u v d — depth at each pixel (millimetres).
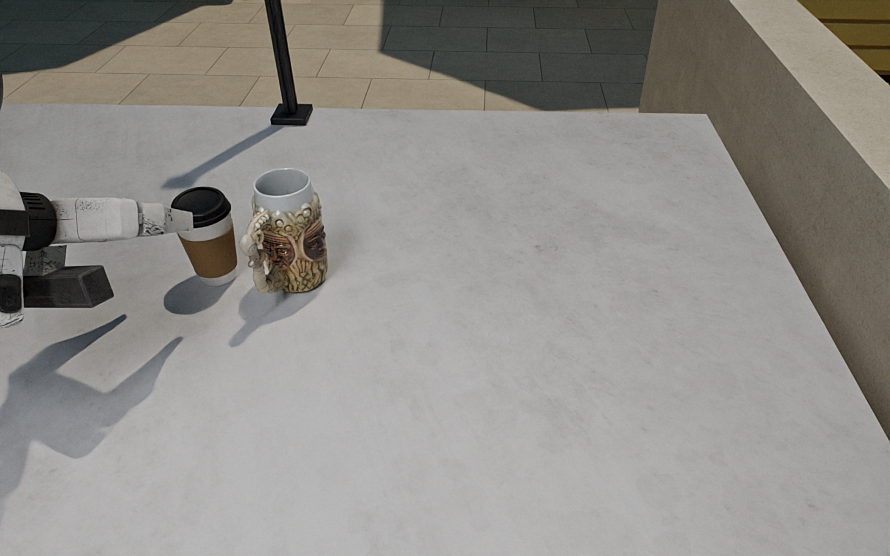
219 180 991
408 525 561
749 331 740
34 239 568
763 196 1270
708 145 1070
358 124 1130
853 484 590
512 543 549
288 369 699
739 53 1413
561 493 584
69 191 969
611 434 633
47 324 753
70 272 574
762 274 817
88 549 546
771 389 675
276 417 650
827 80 1144
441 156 1045
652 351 717
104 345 727
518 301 780
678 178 992
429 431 636
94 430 639
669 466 605
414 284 805
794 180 1144
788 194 1165
